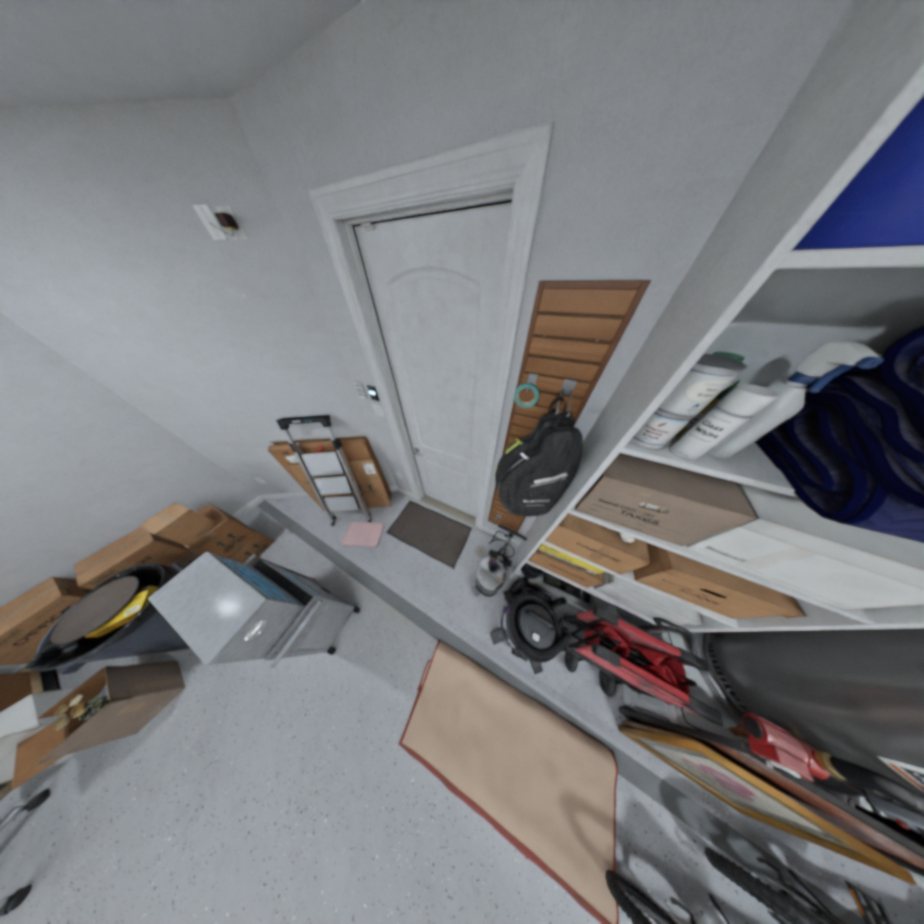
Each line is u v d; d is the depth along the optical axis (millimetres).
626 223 528
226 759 1259
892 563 478
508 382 980
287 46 580
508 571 1983
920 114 241
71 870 1030
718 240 439
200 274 1081
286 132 730
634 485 662
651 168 463
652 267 555
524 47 438
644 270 565
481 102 507
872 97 229
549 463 843
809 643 850
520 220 605
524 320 779
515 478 949
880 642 706
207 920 941
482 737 1255
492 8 426
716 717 868
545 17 409
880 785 574
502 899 953
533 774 1160
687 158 437
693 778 1137
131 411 1616
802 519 556
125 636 1214
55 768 1252
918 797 551
